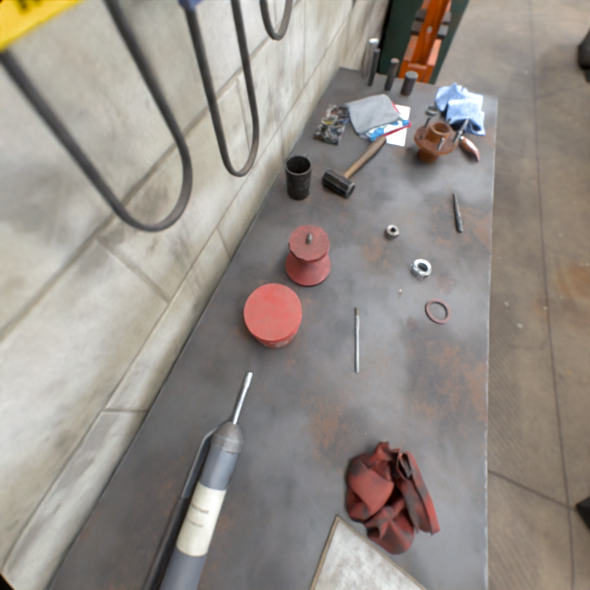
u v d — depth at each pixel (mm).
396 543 413
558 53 2998
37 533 376
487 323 614
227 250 678
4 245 244
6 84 217
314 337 597
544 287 1680
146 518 451
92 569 424
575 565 1099
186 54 371
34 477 345
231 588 415
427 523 414
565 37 3164
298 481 475
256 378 557
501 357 1478
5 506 320
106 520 451
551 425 1328
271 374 560
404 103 1018
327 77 1058
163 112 281
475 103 944
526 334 1539
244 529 445
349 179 828
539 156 2241
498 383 1415
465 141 882
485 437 509
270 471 482
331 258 694
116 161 319
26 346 286
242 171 482
